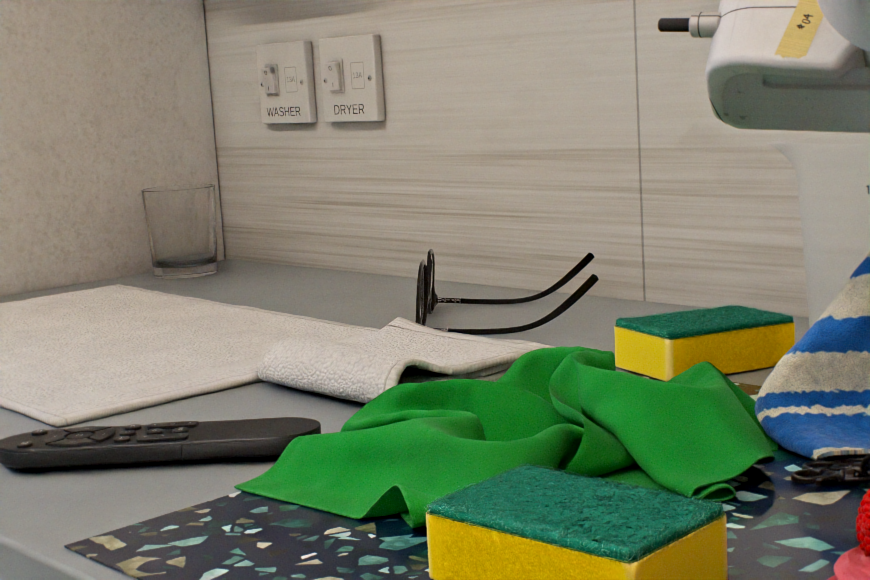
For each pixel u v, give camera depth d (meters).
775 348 0.867
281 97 1.447
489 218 1.264
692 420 0.648
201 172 1.558
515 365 0.754
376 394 0.800
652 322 0.869
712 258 1.087
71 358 1.013
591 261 1.181
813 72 0.557
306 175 1.456
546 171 1.203
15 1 1.386
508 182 1.239
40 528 0.633
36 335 1.119
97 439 0.728
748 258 1.062
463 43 1.254
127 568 0.568
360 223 1.402
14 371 0.979
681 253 1.109
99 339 1.087
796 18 0.565
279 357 0.882
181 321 1.146
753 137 1.042
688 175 1.092
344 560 0.562
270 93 1.452
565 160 1.185
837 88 0.584
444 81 1.280
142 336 1.087
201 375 0.927
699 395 0.658
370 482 0.648
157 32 1.504
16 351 1.056
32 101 1.408
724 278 1.082
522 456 0.615
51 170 1.428
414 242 1.346
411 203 1.340
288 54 1.427
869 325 0.668
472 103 1.257
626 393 0.666
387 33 1.327
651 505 0.510
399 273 1.369
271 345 1.017
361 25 1.354
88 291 1.351
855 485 0.620
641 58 1.108
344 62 1.363
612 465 0.645
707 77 0.592
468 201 1.281
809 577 0.515
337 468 0.665
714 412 0.650
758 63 0.566
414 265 1.351
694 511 0.502
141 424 0.819
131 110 1.489
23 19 1.394
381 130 1.356
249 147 1.524
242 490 0.666
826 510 0.588
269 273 1.438
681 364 0.836
